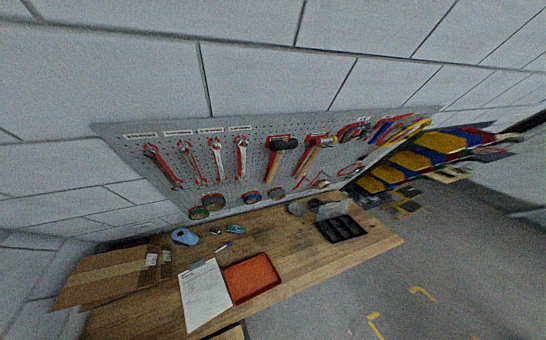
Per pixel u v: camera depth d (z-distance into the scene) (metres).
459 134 0.801
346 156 0.746
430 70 0.433
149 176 0.431
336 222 1.023
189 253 0.820
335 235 0.941
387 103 0.504
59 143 0.293
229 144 0.419
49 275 0.529
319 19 0.251
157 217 0.724
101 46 0.203
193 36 0.224
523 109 1.028
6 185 0.335
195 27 0.215
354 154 0.756
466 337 1.098
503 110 0.921
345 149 0.674
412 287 1.346
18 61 0.192
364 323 1.140
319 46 0.287
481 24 0.354
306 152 0.589
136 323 0.591
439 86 0.512
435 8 0.292
